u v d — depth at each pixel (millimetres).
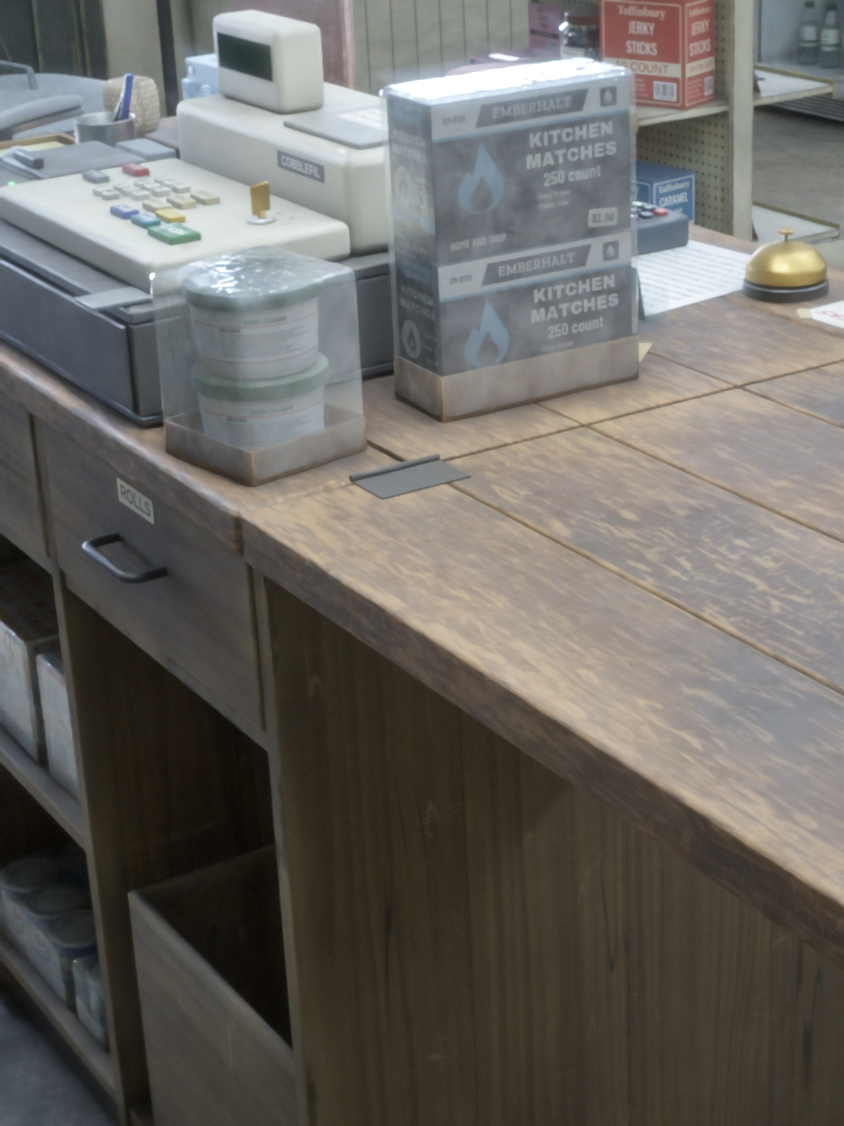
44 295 1982
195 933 2288
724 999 2156
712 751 1286
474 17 7166
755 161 6942
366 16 6961
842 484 1673
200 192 2035
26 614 2490
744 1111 2223
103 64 7052
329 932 1873
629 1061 2114
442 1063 1988
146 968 2247
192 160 2192
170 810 2313
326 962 1881
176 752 2294
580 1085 2089
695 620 1456
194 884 2268
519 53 5783
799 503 1641
